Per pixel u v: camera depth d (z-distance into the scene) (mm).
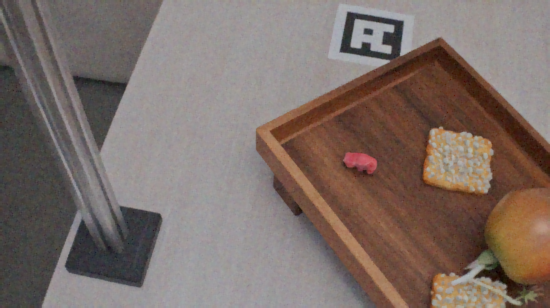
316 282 486
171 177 531
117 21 1373
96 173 409
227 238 503
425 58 545
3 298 1263
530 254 403
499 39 628
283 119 493
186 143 550
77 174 398
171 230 505
